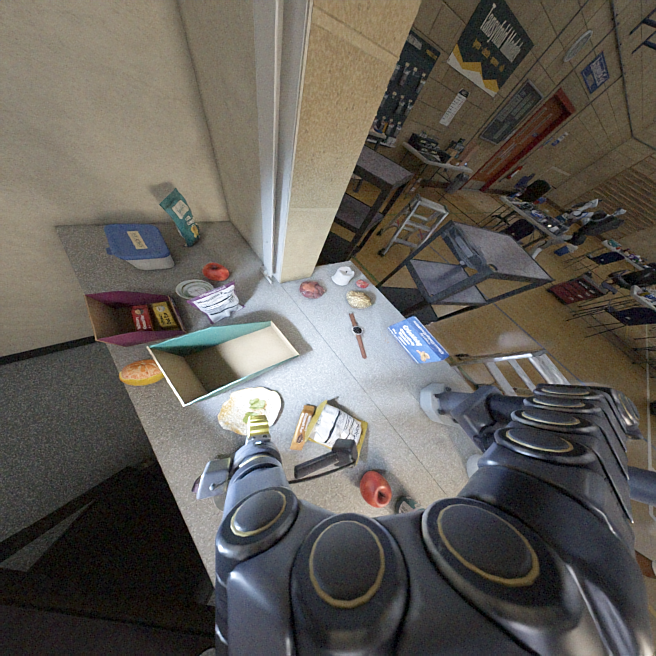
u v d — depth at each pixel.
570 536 0.071
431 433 0.545
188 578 0.689
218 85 0.337
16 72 0.305
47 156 0.397
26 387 0.923
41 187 0.435
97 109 0.370
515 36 2.444
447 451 0.533
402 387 0.592
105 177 0.465
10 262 0.547
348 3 0.176
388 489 0.395
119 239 0.473
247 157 0.386
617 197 8.134
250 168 0.399
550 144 5.271
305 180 0.327
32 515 0.756
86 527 0.676
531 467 0.104
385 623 0.052
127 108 0.384
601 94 4.223
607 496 0.091
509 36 2.416
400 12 0.195
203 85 0.376
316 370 0.533
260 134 0.269
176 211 0.500
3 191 0.416
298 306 0.623
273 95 0.215
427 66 2.329
